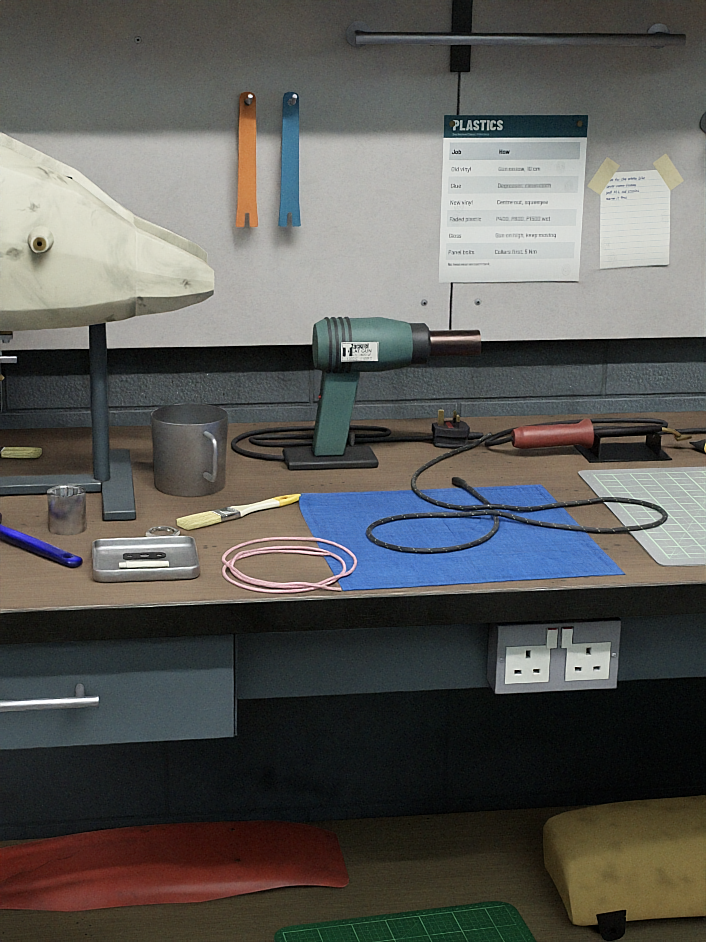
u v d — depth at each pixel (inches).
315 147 96.36
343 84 95.54
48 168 82.13
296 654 79.31
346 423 93.24
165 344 98.50
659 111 98.69
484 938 97.03
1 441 96.91
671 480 92.03
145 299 83.84
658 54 97.68
